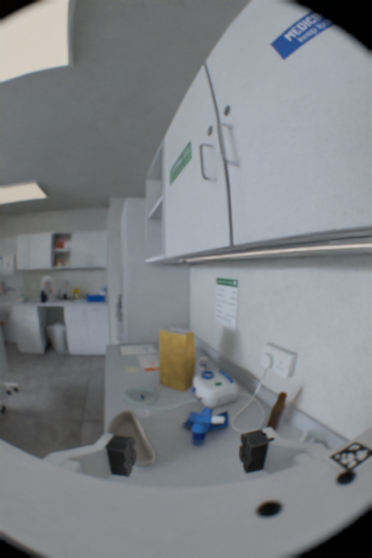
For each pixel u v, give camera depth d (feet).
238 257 2.394
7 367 5.530
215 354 3.503
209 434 1.659
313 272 1.624
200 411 2.092
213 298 3.765
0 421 3.717
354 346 1.097
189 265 4.940
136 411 2.107
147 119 3.960
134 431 1.725
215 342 3.659
